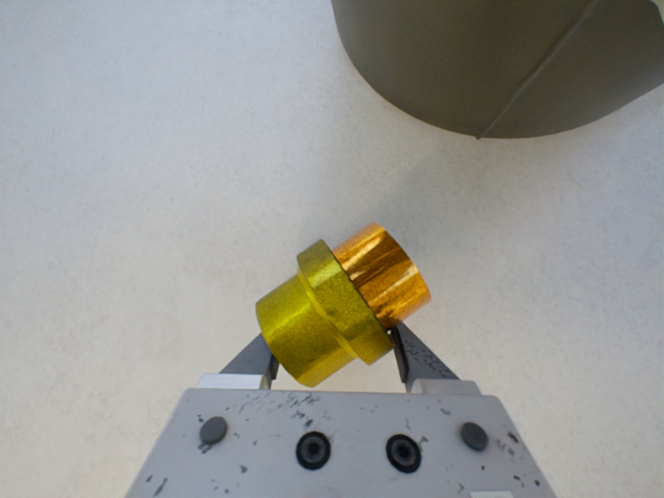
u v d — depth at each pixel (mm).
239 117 184
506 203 159
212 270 167
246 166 177
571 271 149
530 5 83
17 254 180
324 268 104
